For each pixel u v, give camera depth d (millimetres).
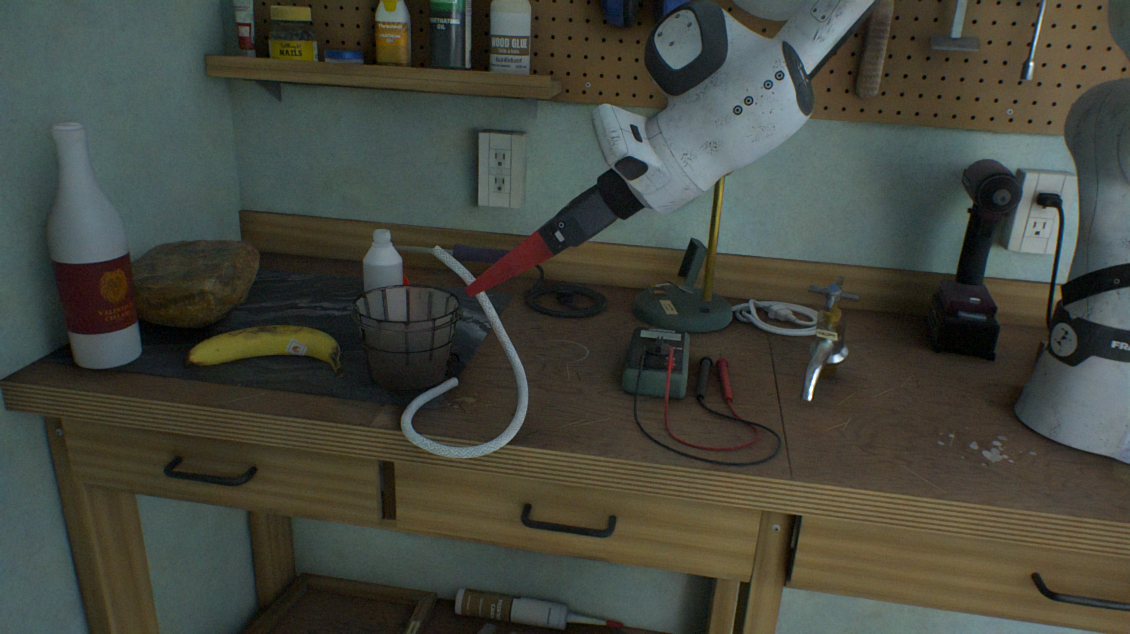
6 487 986
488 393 978
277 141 1381
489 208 1362
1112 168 867
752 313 1226
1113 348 876
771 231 1298
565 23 1217
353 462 947
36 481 1032
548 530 894
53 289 1027
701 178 772
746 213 1295
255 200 1426
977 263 1167
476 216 1370
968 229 1161
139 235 1178
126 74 1117
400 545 1643
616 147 736
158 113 1192
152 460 995
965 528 819
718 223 1196
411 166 1358
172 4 1198
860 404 996
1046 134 1164
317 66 1196
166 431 941
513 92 1163
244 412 913
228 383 968
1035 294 1250
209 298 1037
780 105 725
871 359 1124
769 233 1300
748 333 1192
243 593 1586
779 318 1237
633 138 756
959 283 1214
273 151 1389
